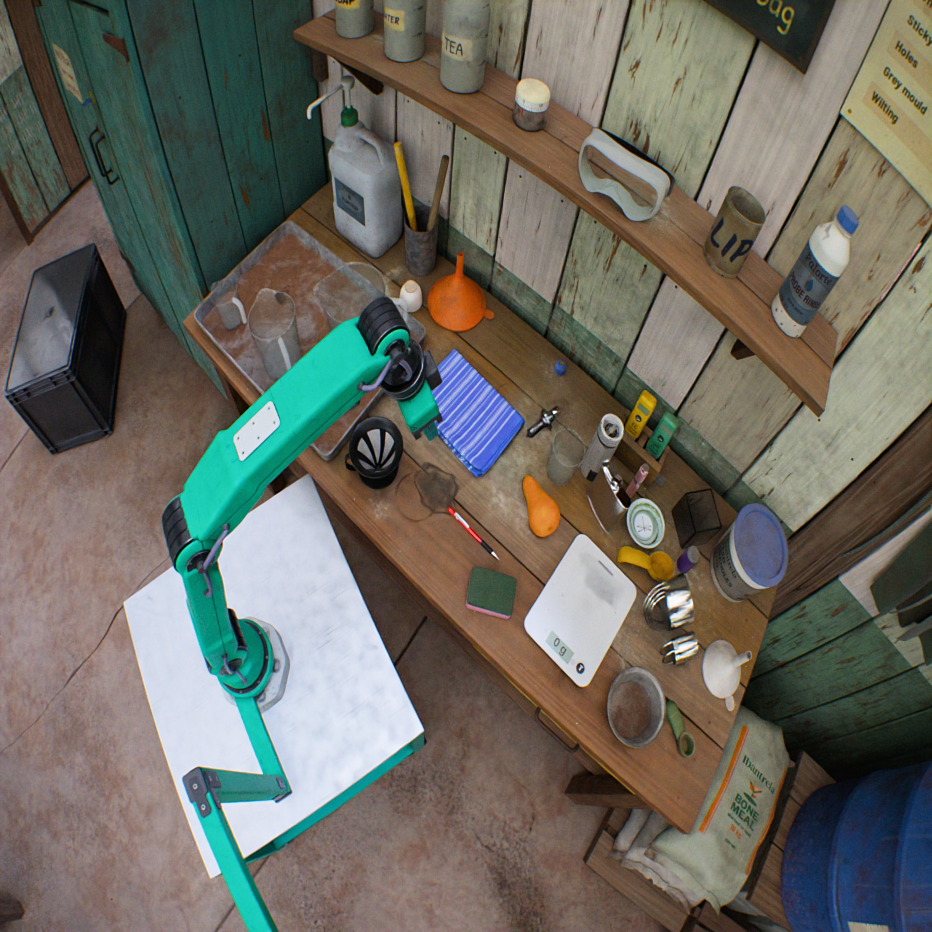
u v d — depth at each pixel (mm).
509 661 984
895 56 434
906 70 432
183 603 1086
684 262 743
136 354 2079
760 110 640
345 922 1386
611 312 1117
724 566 1037
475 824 1566
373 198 1179
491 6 824
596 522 1117
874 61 462
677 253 748
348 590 1157
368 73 879
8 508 1697
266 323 1213
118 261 2285
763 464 1051
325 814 1342
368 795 1561
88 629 1595
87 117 1171
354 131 1133
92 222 2389
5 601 1547
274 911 1361
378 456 1091
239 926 1317
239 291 1244
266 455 563
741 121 673
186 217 1095
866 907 819
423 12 818
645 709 969
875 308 733
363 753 1027
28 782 1310
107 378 1903
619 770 922
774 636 1354
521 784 1633
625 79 764
